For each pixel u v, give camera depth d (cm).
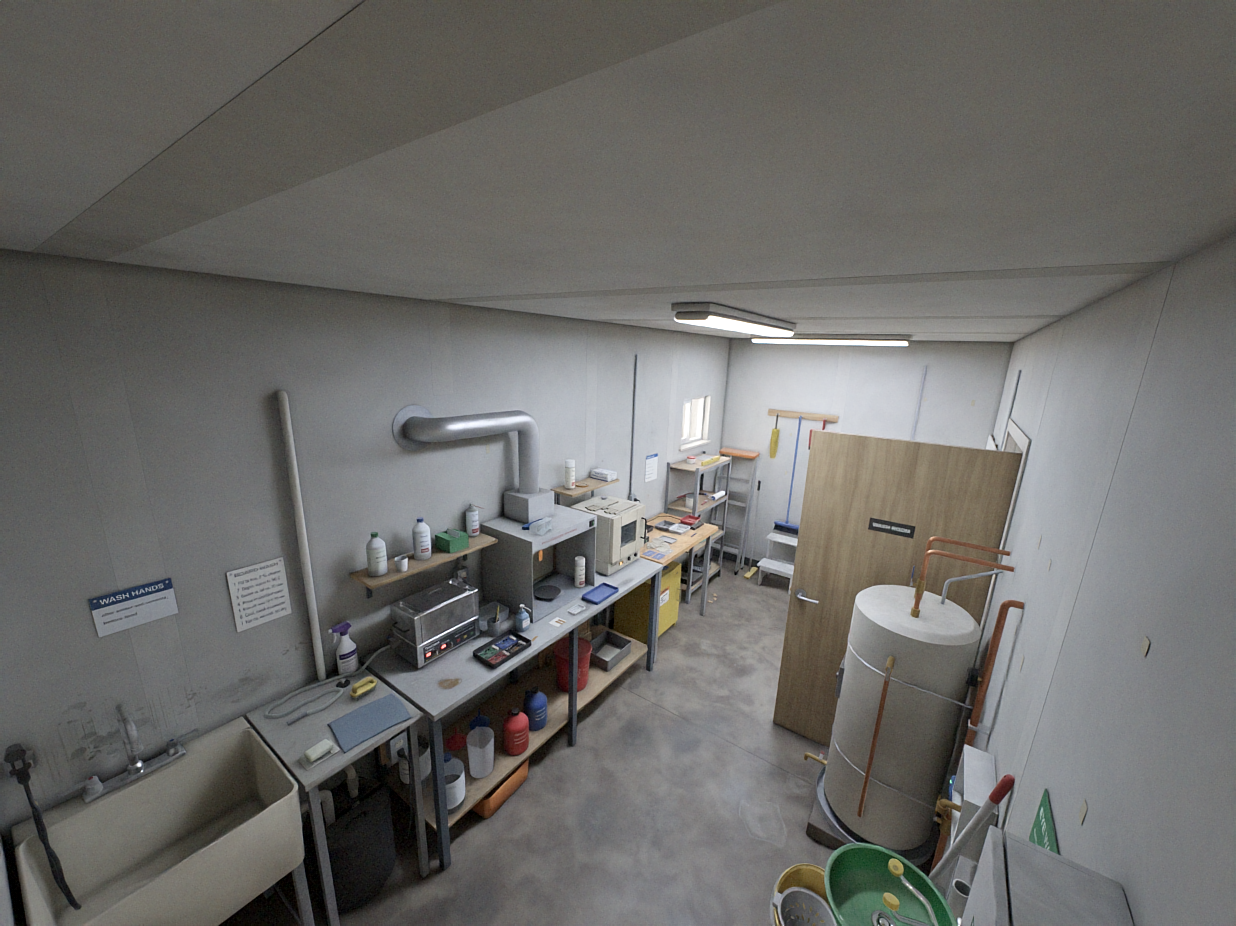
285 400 184.1
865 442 257.1
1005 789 129.2
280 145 53.5
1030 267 102.8
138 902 131.1
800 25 31.3
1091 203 62.1
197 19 32.8
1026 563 170.9
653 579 350.2
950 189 59.3
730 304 198.6
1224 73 34.2
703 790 269.4
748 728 316.0
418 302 225.9
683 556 523.7
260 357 178.8
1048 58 33.5
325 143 52.5
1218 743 52.7
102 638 156.4
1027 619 152.1
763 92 39.4
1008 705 153.3
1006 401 354.1
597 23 31.7
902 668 205.8
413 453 237.2
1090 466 119.9
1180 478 73.4
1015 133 44.5
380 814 210.3
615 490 391.3
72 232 103.3
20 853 138.9
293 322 185.6
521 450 279.2
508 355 275.9
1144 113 40.0
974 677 170.2
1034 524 171.0
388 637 229.2
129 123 49.3
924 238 82.9
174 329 158.0
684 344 444.3
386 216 82.1
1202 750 55.1
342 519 214.1
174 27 33.7
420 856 216.7
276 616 198.1
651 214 75.1
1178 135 43.4
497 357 269.7
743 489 550.1
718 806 260.1
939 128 44.1
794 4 29.4
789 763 289.6
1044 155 48.8
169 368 158.7
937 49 33.1
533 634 257.5
